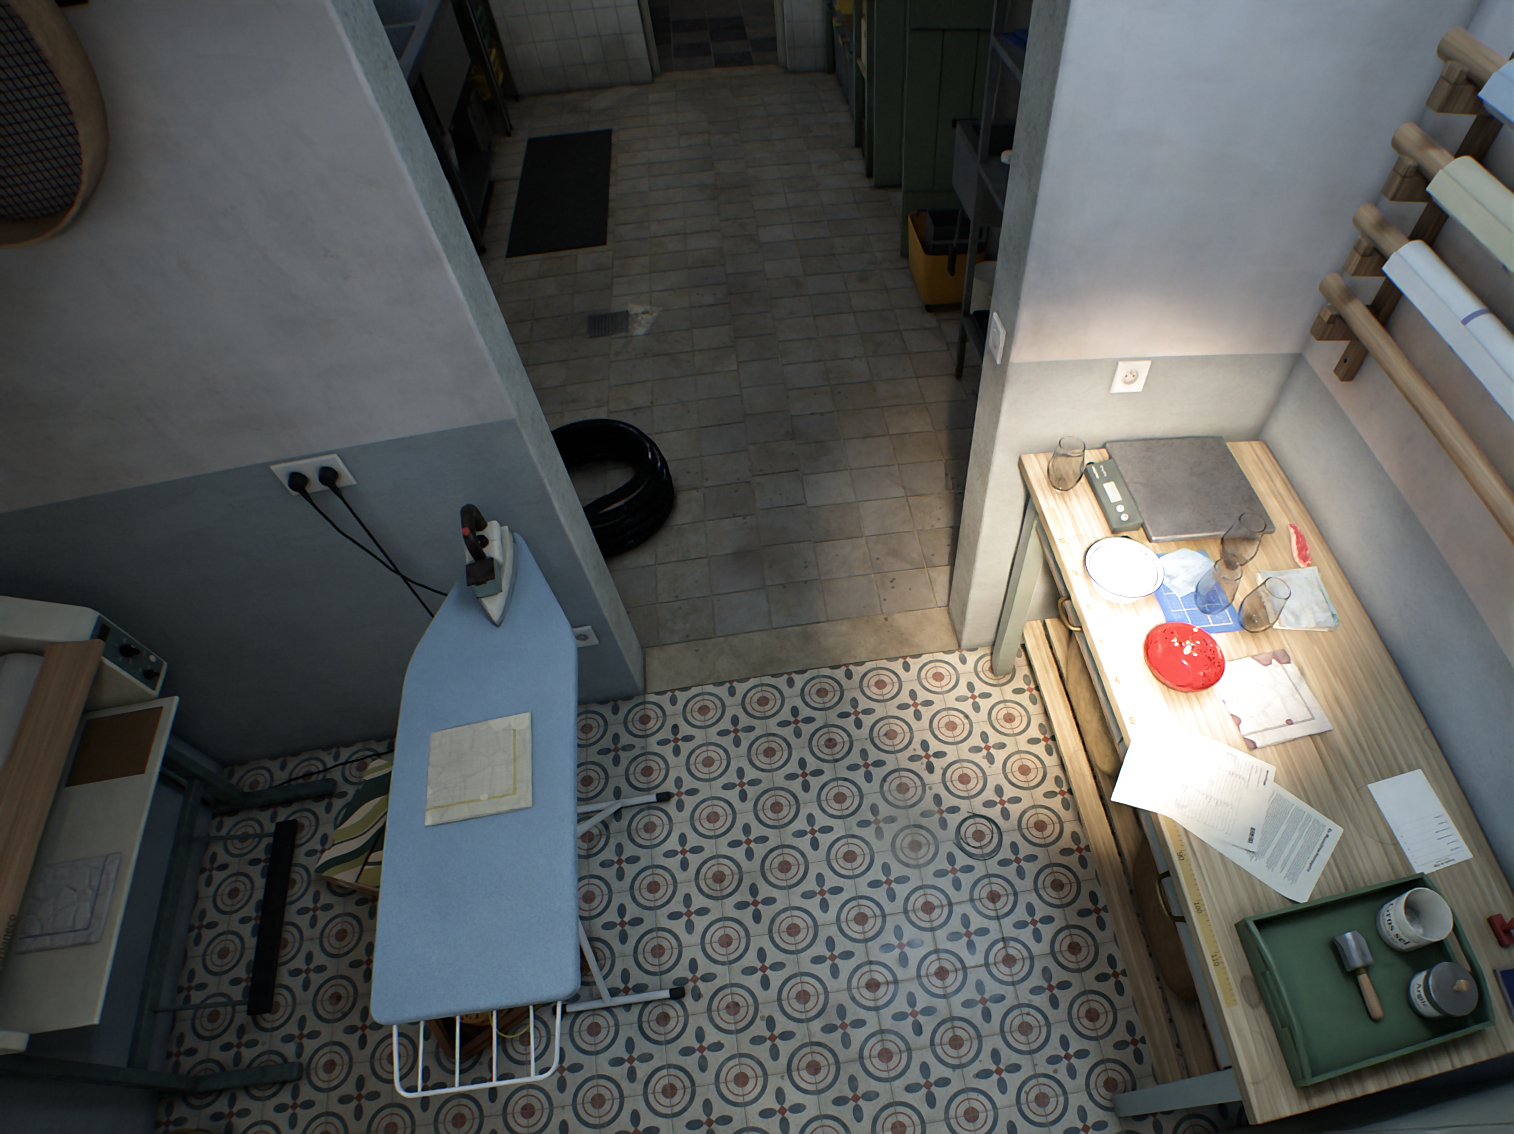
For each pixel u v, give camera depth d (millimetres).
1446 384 1307
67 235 1010
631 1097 1968
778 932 2173
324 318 1225
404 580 1793
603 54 4512
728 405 3145
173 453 1374
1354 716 1514
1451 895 1349
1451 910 1262
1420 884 1322
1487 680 1349
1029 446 1834
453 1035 2006
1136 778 1442
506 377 1452
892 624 2645
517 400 1509
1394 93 1175
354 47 916
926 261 3234
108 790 1583
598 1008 2065
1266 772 1449
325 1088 1939
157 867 2030
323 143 997
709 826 2306
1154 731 1482
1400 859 1378
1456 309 1134
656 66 4717
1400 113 1206
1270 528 1677
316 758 2375
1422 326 1329
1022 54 2024
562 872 1309
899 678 2549
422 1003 1203
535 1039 2022
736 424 3091
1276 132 1219
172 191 999
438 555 1783
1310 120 1205
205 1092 1899
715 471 2963
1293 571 1658
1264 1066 1213
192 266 1096
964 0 2715
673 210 3903
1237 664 1555
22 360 1147
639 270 3623
